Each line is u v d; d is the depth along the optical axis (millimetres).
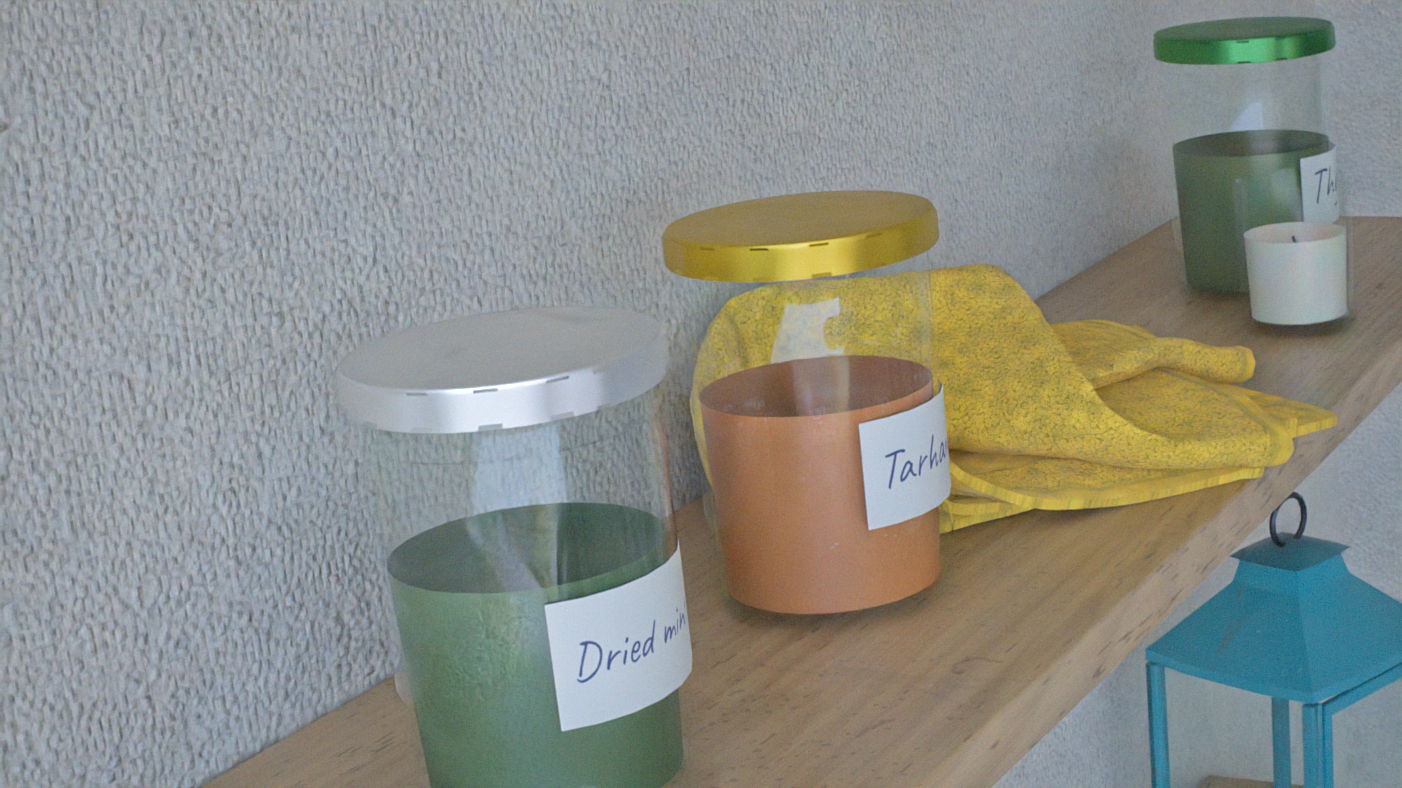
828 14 1041
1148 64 1368
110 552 686
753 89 989
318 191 760
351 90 771
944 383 915
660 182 931
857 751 694
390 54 787
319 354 763
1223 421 909
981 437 897
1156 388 949
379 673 795
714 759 699
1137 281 1246
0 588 650
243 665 737
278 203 743
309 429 760
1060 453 888
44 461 663
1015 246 1217
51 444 665
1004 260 1206
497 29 837
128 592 693
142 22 688
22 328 654
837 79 1050
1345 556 1738
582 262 888
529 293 860
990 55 1184
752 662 773
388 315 792
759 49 991
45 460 663
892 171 1097
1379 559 1725
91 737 681
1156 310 1180
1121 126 1335
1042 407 887
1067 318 1183
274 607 749
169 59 699
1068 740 1303
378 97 783
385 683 788
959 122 1156
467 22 822
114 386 685
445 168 815
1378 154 1646
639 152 918
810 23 1027
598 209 895
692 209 952
